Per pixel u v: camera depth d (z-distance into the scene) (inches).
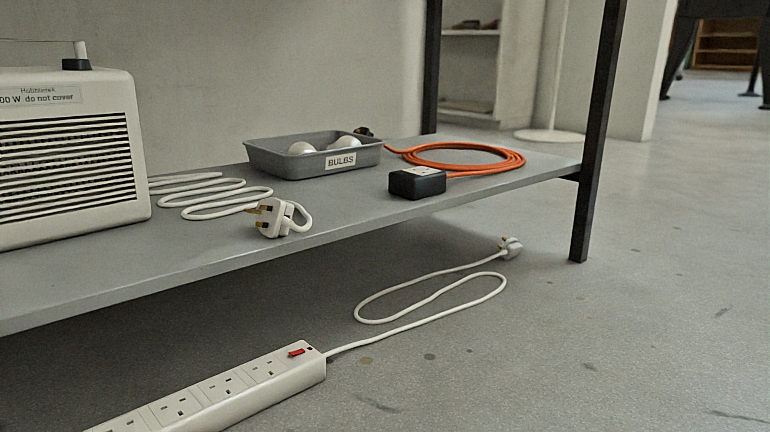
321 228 28.25
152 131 41.35
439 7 52.74
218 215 29.56
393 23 54.43
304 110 49.94
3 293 20.87
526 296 39.97
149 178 36.30
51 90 24.17
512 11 103.32
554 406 28.15
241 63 44.73
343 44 51.02
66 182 25.50
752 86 180.02
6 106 23.16
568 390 29.44
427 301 38.61
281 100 48.07
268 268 44.04
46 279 22.05
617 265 45.75
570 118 110.67
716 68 316.01
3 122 24.54
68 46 36.44
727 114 138.23
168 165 42.81
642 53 97.79
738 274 44.47
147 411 25.04
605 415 27.59
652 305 39.02
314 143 44.92
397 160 44.04
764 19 145.61
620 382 30.24
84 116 26.79
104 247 25.35
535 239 51.32
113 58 38.37
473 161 44.09
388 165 42.29
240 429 26.17
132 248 25.28
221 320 35.98
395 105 57.40
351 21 50.98
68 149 25.24
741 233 53.85
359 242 49.87
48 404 27.87
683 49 161.13
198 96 43.03
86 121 26.90
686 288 41.79
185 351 32.46
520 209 60.24
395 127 58.20
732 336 35.21
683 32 160.28
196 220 29.16
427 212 32.83
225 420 25.94
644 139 101.65
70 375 30.17
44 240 25.45
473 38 124.45
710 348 33.79
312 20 48.17
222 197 33.15
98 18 37.18
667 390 29.67
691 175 76.39
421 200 33.36
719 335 35.29
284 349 29.99
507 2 101.68
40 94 23.92
